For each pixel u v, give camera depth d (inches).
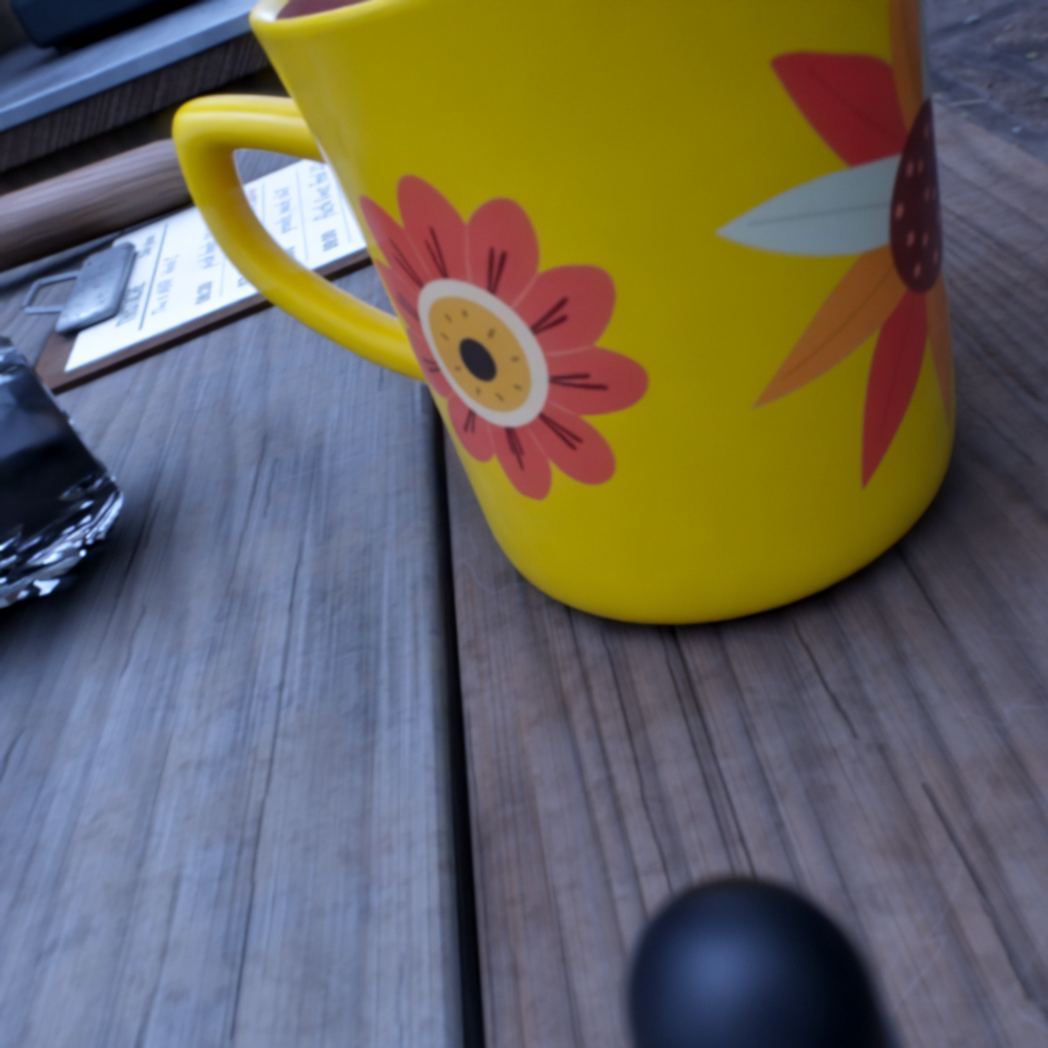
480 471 6.24
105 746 7.42
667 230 4.52
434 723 6.48
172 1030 5.38
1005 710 5.18
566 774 5.79
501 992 4.92
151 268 16.26
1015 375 7.20
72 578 9.55
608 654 6.41
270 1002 5.31
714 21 4.02
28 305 15.58
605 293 4.73
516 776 5.90
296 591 8.14
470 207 4.64
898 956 4.44
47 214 17.93
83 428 12.38
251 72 24.58
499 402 5.48
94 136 25.18
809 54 4.26
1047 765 4.88
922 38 4.88
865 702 5.49
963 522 6.28
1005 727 5.11
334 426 10.18
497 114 4.26
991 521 6.21
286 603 8.05
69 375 13.71
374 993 5.14
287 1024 5.18
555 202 4.48
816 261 4.77
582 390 5.13
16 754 7.71
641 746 5.77
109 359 13.67
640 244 4.55
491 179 4.49
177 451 10.97
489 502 6.48
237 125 6.50
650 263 4.61
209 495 9.93
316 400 10.79
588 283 4.71
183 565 9.05
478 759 6.10
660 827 5.32
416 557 7.94
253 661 7.61
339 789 6.30
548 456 5.56
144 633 8.41
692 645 6.23
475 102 4.25
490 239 4.71
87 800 7.03
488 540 7.79
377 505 8.74
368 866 5.77
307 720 6.89
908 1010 4.26
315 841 6.04
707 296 4.72
